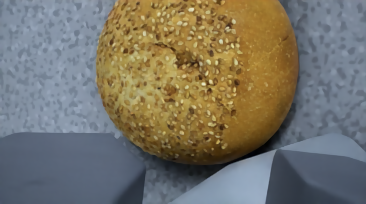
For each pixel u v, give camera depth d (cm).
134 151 30.4
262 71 24.9
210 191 18.7
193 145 25.9
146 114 25.9
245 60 24.8
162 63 25.3
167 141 26.1
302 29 26.8
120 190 7.9
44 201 7.3
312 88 26.8
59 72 31.9
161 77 25.4
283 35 25.3
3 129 33.6
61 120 32.0
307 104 26.9
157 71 25.5
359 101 26.0
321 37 26.5
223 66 24.7
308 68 26.8
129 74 26.0
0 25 33.2
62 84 31.9
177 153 26.6
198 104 25.1
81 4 31.1
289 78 25.5
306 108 26.9
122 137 30.7
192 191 19.6
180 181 29.5
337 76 26.3
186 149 26.2
